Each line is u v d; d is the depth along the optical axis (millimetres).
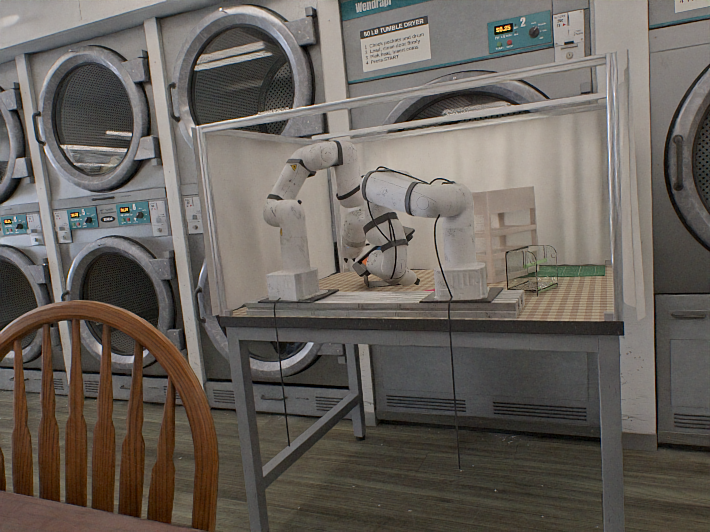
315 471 2198
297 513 1912
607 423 1232
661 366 2072
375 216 1548
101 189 2992
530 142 2022
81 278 3190
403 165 2244
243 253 1820
